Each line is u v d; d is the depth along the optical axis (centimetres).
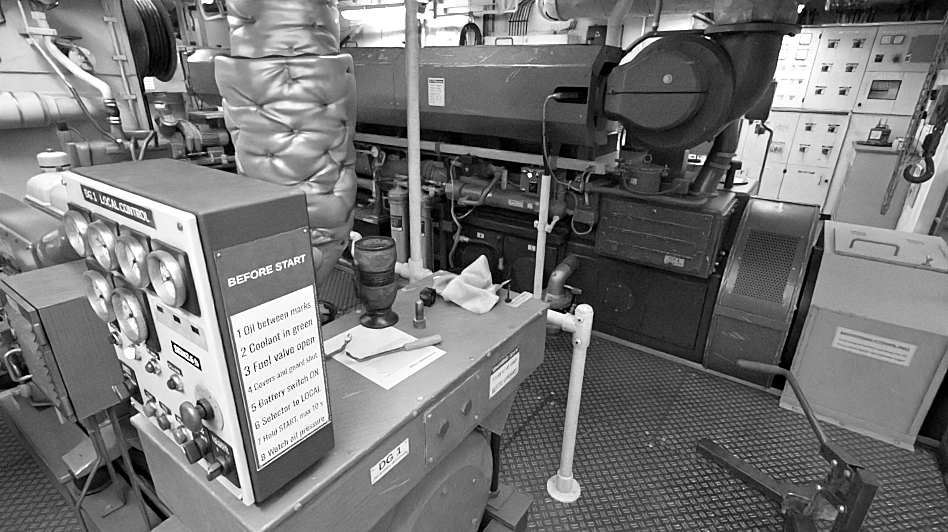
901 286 196.2
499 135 240.1
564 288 286.8
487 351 102.4
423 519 101.7
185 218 46.7
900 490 178.2
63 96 253.7
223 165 591.5
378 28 605.1
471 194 274.9
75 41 252.6
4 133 238.7
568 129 210.9
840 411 212.1
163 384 65.9
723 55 183.5
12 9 231.3
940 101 367.1
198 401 57.3
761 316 217.4
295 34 135.7
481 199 262.1
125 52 270.9
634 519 163.2
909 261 203.1
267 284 55.2
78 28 252.4
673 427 206.9
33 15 228.3
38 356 106.3
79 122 261.5
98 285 64.1
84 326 108.6
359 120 293.8
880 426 204.6
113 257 57.9
